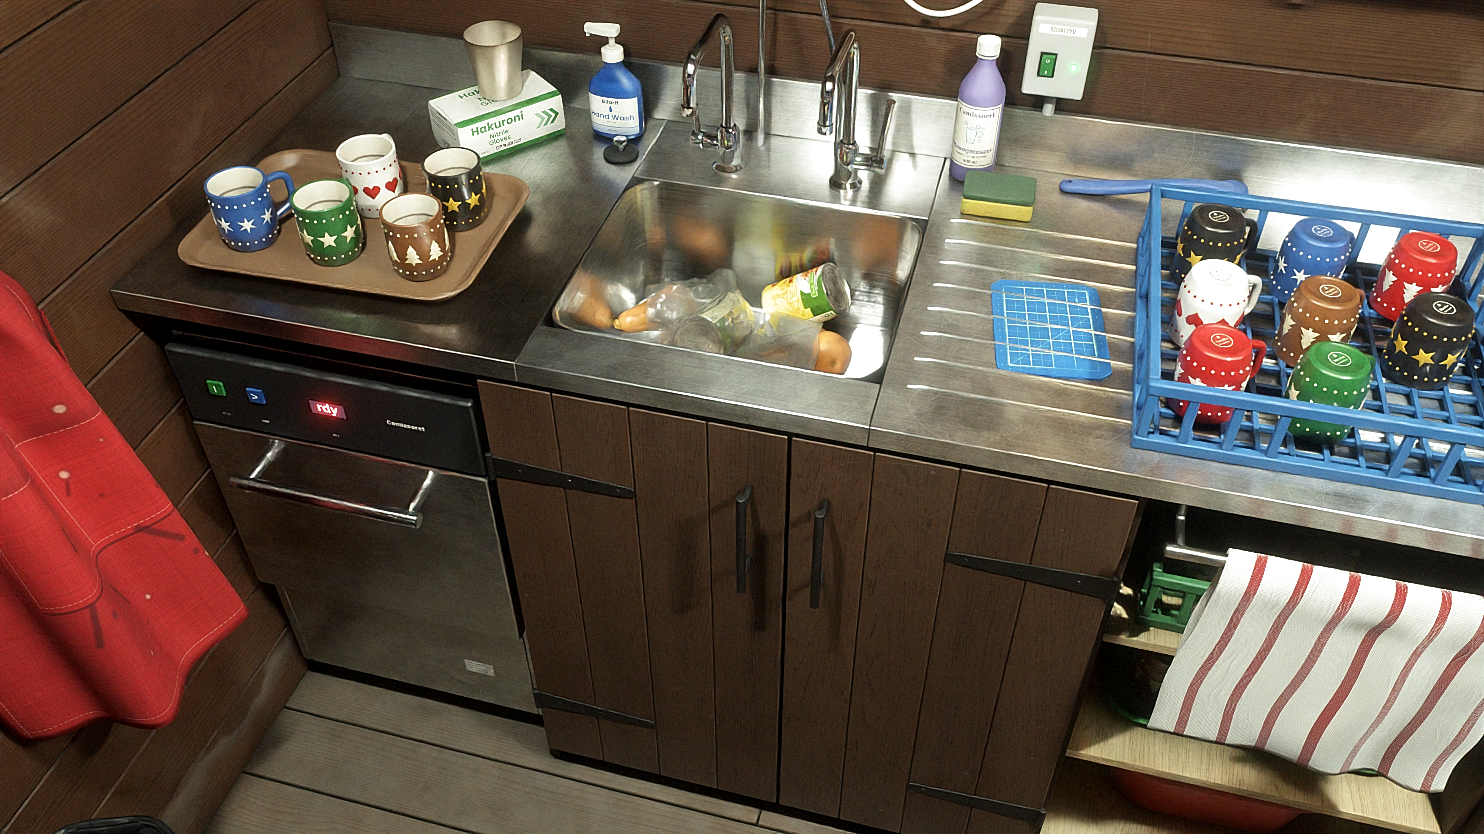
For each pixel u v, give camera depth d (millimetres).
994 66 1615
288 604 2028
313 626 2053
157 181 1592
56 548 1329
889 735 1735
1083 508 1350
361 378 1572
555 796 2014
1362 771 1640
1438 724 1335
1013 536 1408
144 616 1513
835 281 1721
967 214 1658
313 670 2199
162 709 1495
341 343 1490
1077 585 1430
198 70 1631
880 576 1515
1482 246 1483
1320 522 1269
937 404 1377
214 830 1972
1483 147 1568
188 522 1783
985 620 1517
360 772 2048
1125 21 1583
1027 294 1521
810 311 1702
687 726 1860
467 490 1646
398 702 2149
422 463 1646
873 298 1750
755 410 1379
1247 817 1851
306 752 2076
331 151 1785
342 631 2039
